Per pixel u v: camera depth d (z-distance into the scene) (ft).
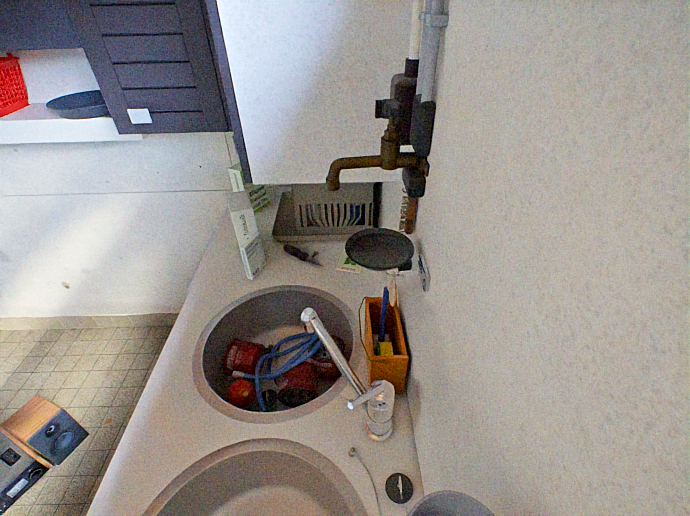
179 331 2.978
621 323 0.545
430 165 1.686
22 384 5.883
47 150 4.624
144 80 3.116
